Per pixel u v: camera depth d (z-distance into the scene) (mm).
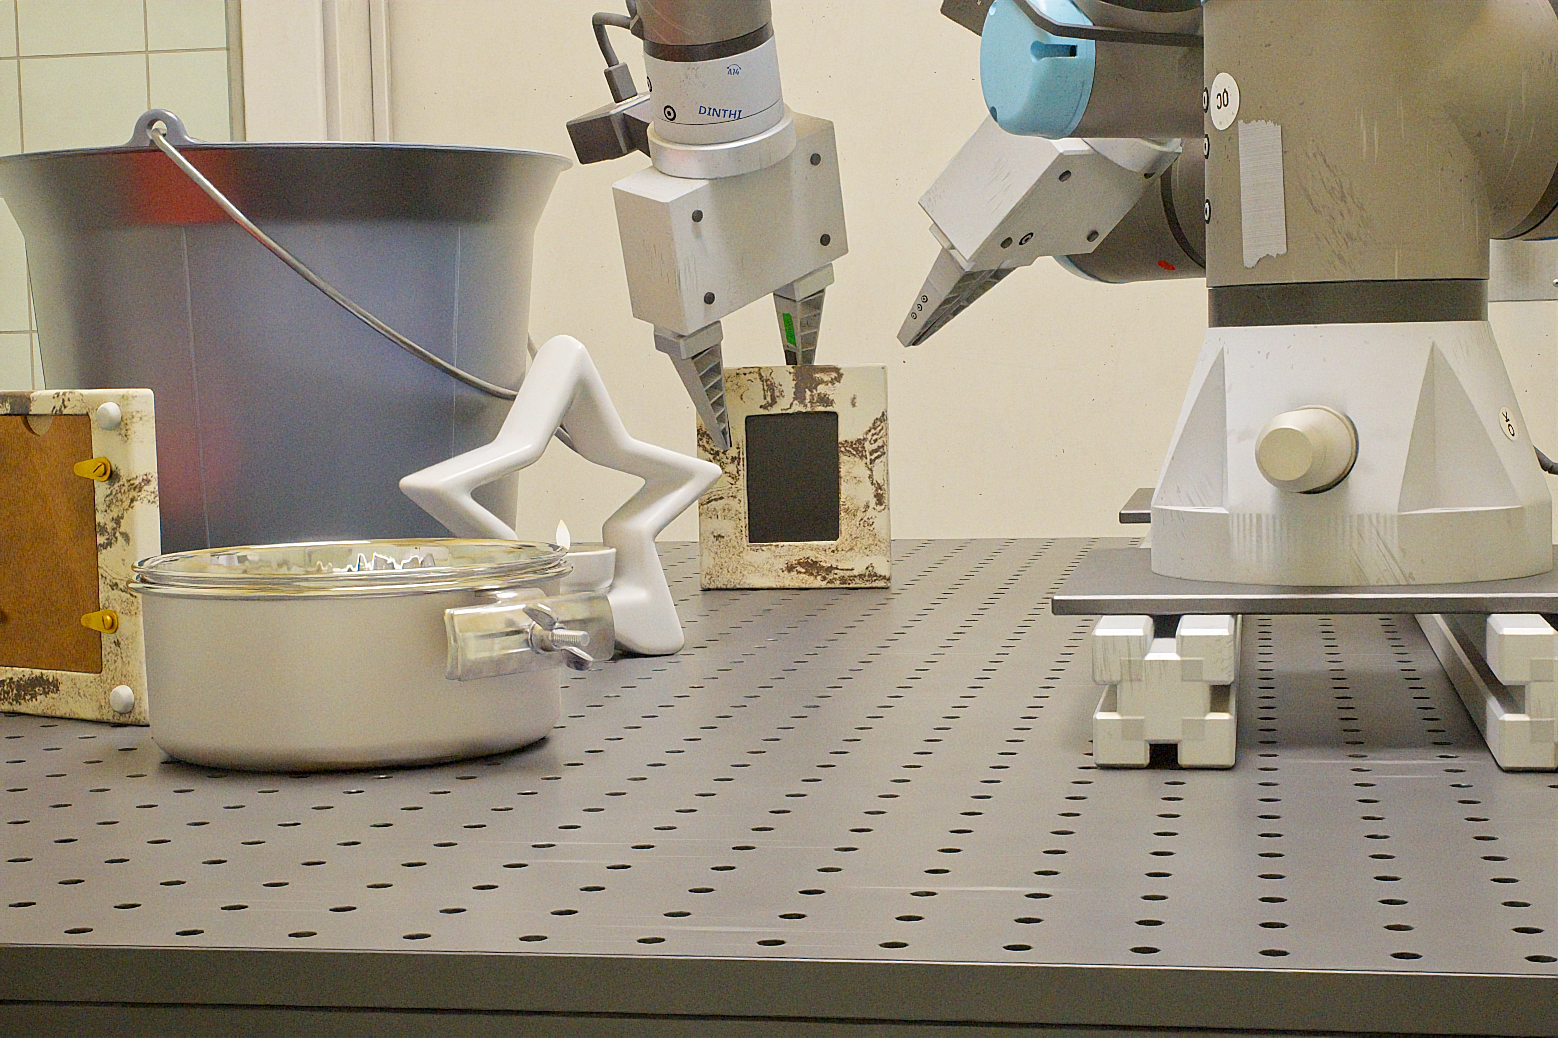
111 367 1307
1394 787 707
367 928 562
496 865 627
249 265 1279
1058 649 1040
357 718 766
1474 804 679
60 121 2061
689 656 1046
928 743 803
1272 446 768
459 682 777
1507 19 820
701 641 1099
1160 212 1267
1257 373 818
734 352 2067
